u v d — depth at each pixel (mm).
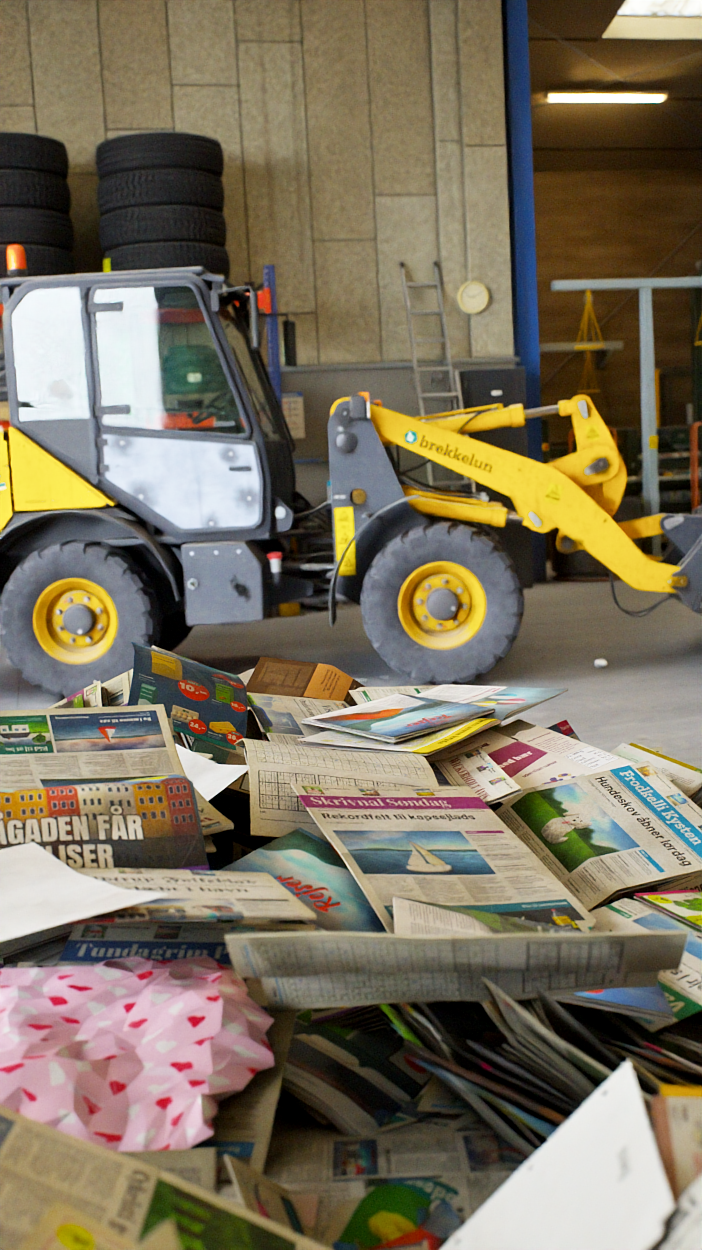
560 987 1424
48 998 1461
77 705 2571
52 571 8014
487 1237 1008
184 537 8142
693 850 1974
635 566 8230
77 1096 1314
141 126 12317
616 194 19096
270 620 11624
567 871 1960
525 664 8635
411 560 7858
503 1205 1025
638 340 19386
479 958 1234
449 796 2005
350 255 12848
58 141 11330
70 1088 1317
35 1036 1393
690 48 16153
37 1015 1435
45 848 1625
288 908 1493
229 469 8005
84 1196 999
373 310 12948
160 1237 711
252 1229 1053
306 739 2368
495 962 1243
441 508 8243
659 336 19449
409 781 2050
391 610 7910
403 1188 1241
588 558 13371
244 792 2251
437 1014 1677
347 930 1647
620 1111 980
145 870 1604
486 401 12800
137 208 11313
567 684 7852
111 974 1487
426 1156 1307
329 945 1234
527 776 2215
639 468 16181
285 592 8459
